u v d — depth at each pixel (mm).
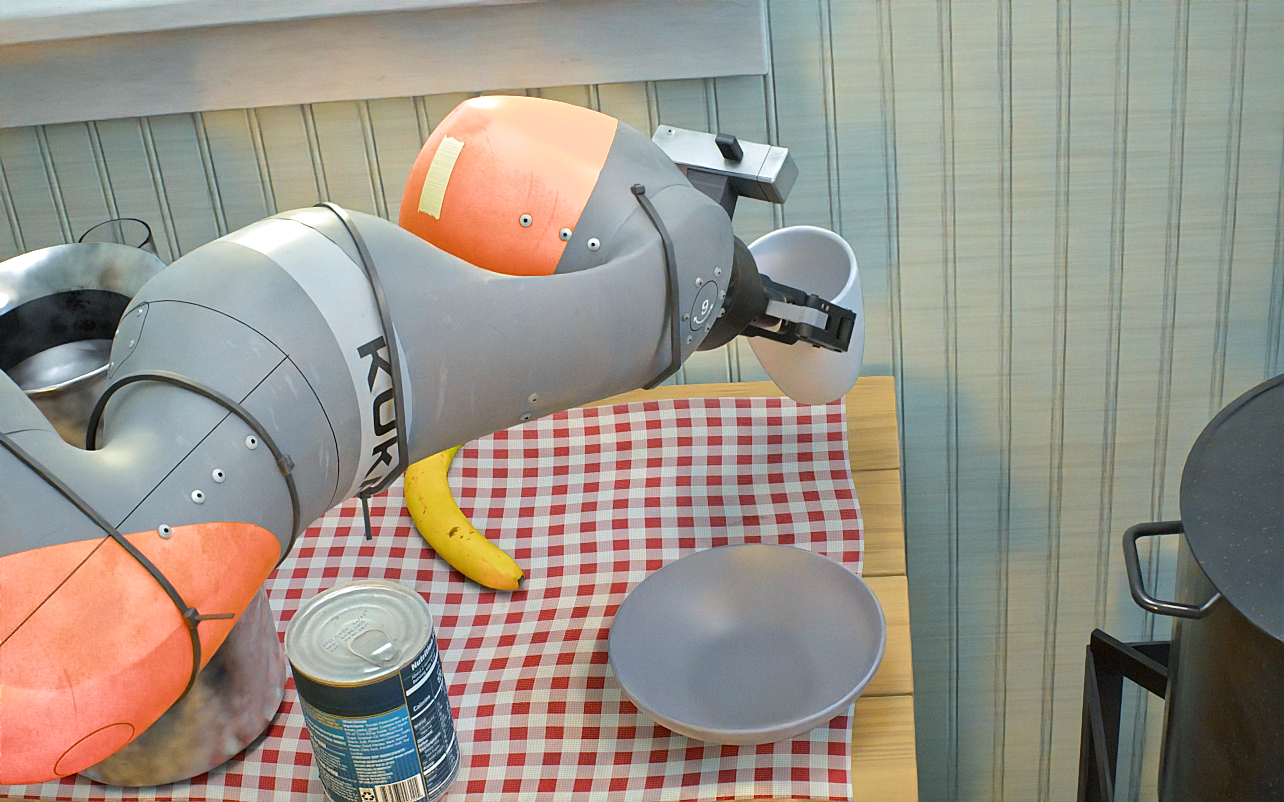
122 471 860
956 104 1462
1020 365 1587
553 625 1383
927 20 1425
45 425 862
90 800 1288
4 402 845
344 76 1458
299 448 916
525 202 1060
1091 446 1628
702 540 1437
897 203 1511
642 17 1419
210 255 954
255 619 1288
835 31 1434
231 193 1538
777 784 1249
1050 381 1594
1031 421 1617
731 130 1485
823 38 1438
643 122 1485
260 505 893
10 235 1569
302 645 1222
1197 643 1248
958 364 1590
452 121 1082
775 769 1259
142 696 837
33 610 802
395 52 1445
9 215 1559
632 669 1296
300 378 921
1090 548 1688
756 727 1274
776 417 1539
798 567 1347
